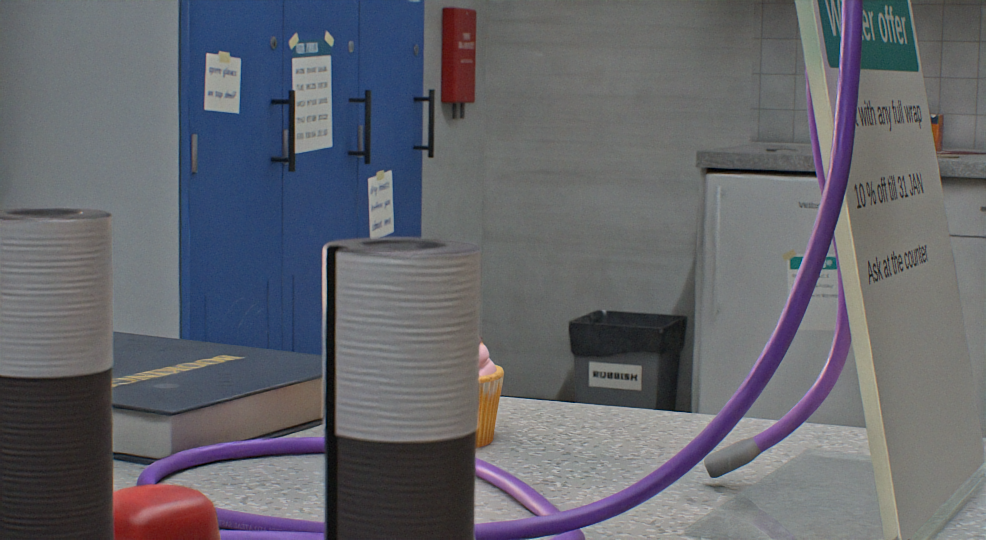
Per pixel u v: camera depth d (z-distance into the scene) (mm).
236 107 2790
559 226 5067
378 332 251
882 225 599
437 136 4778
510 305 5150
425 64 4668
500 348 5176
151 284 2709
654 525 610
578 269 5061
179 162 2670
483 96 5091
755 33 4792
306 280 3067
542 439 752
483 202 5144
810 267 554
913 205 644
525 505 627
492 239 5147
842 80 558
